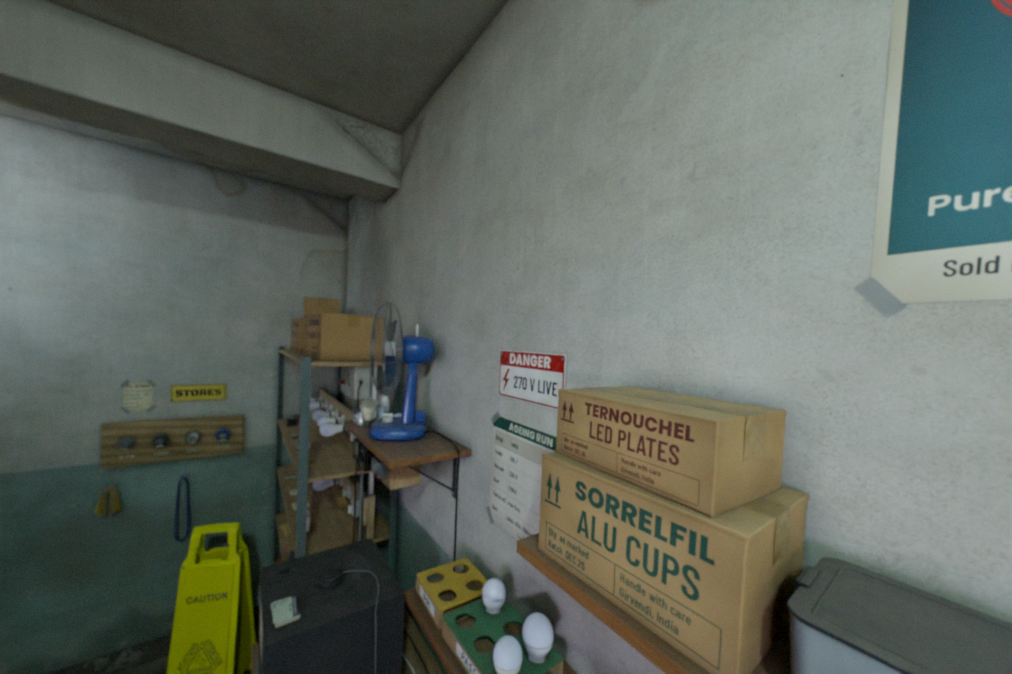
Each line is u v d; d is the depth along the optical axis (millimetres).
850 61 430
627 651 662
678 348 595
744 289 518
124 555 2000
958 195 362
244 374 2274
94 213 1872
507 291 989
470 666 734
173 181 2040
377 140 1645
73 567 1891
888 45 405
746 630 343
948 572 363
